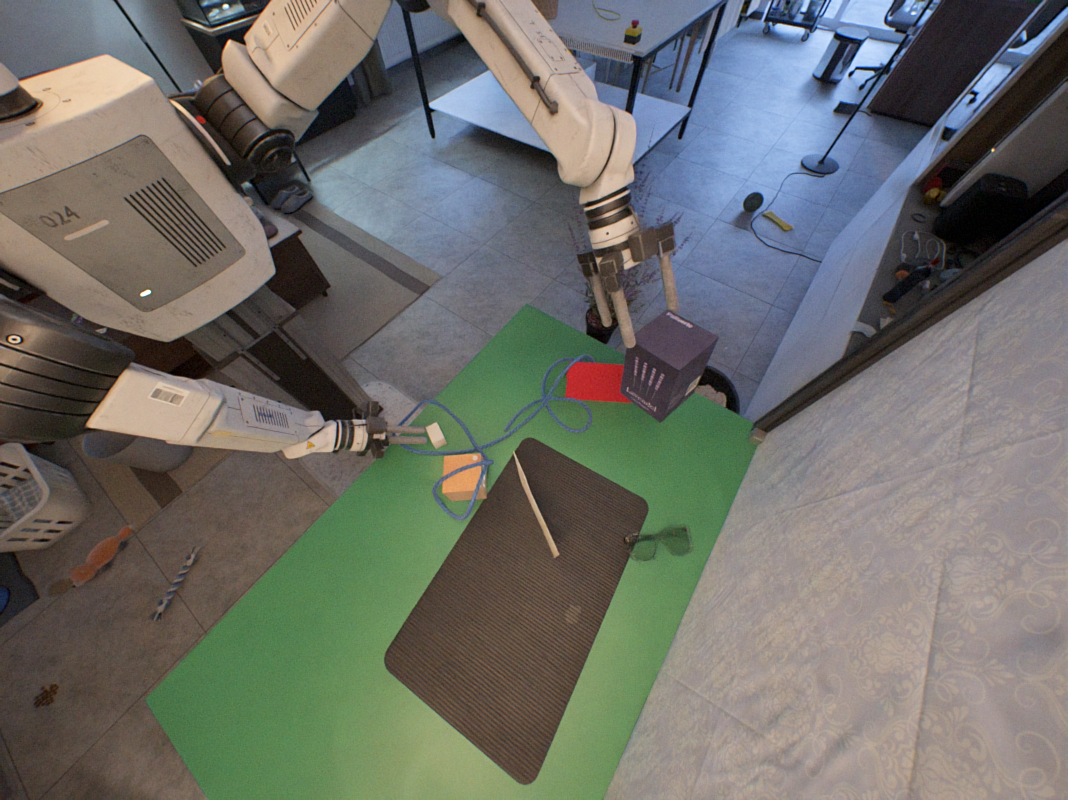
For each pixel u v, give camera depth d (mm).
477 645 666
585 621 681
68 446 1742
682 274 2245
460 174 2843
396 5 3388
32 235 447
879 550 359
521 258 2345
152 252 535
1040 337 333
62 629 1366
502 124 2760
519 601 699
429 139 3119
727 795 356
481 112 2862
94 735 1213
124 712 1241
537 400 913
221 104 539
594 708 621
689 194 2656
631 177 441
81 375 299
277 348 988
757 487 716
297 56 500
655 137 2623
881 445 448
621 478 820
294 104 560
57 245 465
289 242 1830
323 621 692
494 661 653
